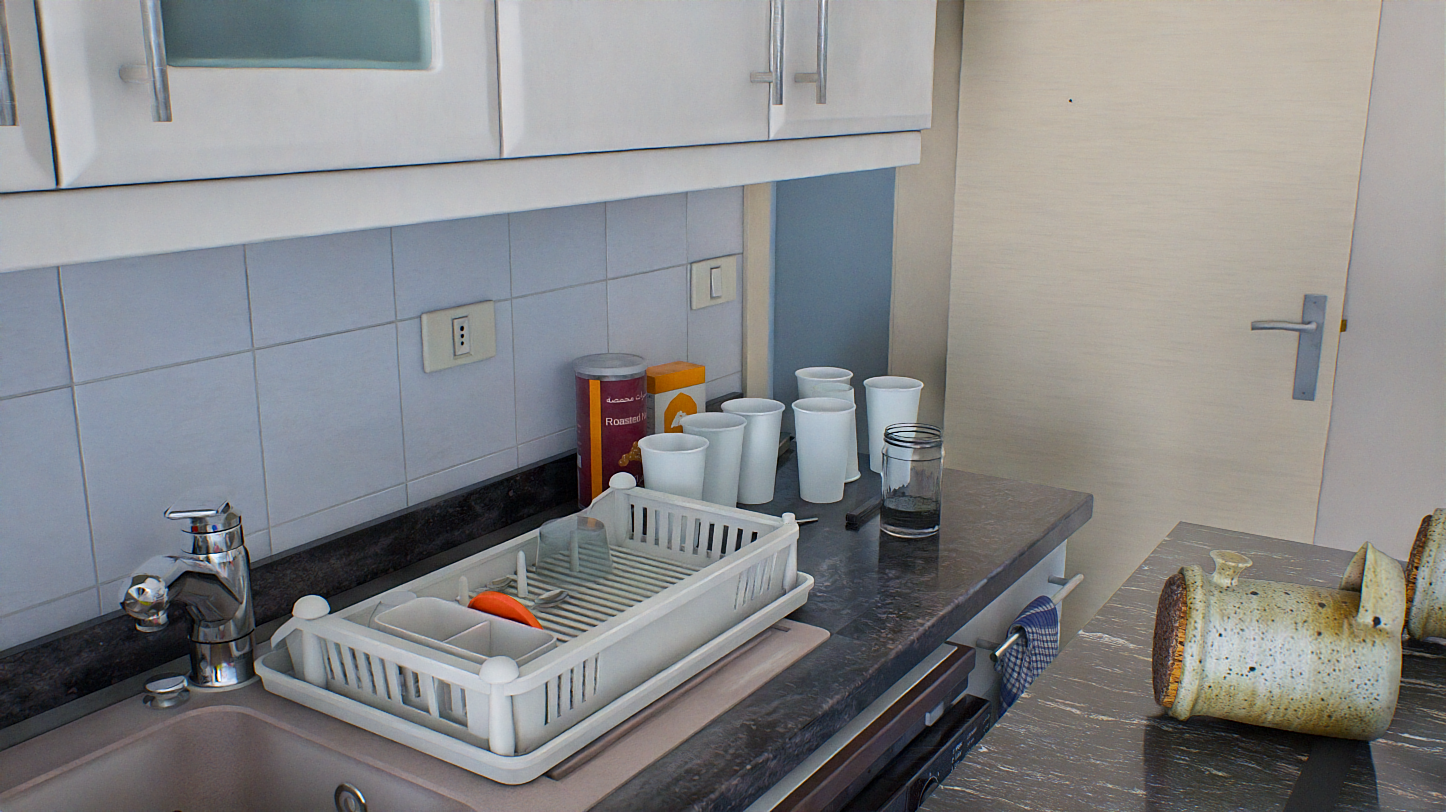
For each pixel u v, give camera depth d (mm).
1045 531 1727
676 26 1341
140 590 1039
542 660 1112
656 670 1273
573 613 1430
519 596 1445
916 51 1812
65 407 1216
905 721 1376
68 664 1234
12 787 1083
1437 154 2494
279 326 1405
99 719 1198
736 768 1128
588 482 1781
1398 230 2558
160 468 1309
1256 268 2554
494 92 1140
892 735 1351
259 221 978
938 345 2956
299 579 1452
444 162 1128
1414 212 2536
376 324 1521
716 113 1425
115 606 1289
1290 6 2425
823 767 1259
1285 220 2511
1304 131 2461
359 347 1503
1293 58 2442
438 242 1583
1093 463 2791
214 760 1231
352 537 1509
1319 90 2434
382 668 1198
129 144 860
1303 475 2599
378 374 1533
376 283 1510
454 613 1225
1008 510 1807
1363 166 2569
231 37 922
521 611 1176
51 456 1212
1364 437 2671
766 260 2206
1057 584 1834
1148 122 2586
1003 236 2772
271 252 1383
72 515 1237
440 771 1111
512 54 1151
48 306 1189
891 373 3042
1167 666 1162
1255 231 2540
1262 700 1146
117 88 848
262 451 1411
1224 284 2588
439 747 1121
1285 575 1575
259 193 974
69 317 1207
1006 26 2672
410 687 1180
